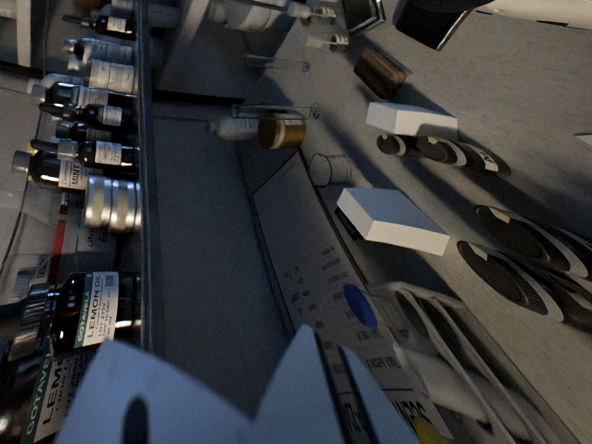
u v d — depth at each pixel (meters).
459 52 0.324
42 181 0.327
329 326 0.426
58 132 0.400
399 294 0.319
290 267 0.493
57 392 0.220
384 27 0.432
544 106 0.278
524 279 0.255
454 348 0.300
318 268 0.442
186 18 0.769
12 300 0.298
